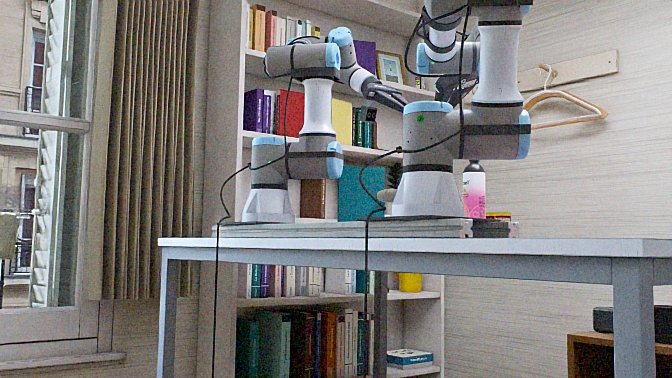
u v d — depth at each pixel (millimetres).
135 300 2118
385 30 2856
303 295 2346
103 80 1967
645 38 2169
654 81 2135
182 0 2110
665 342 1699
